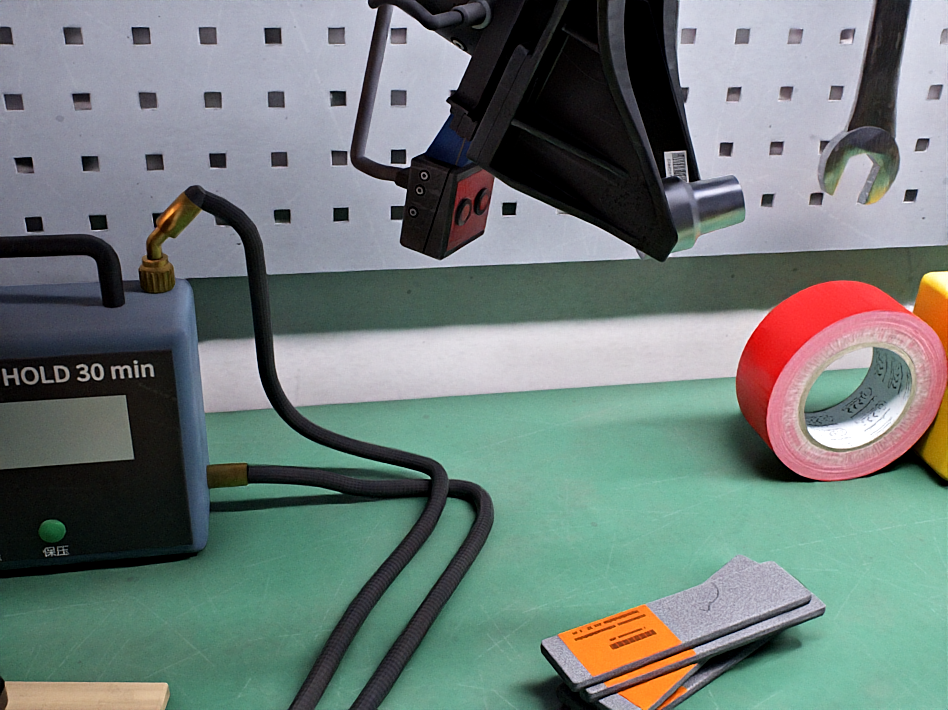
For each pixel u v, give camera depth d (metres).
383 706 0.508
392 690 0.518
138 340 0.534
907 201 0.804
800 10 0.678
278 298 0.735
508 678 0.528
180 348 0.541
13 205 0.632
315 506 0.656
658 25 0.412
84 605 0.566
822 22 0.685
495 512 0.657
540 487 0.685
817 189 0.740
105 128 0.623
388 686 0.510
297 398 0.774
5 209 0.632
